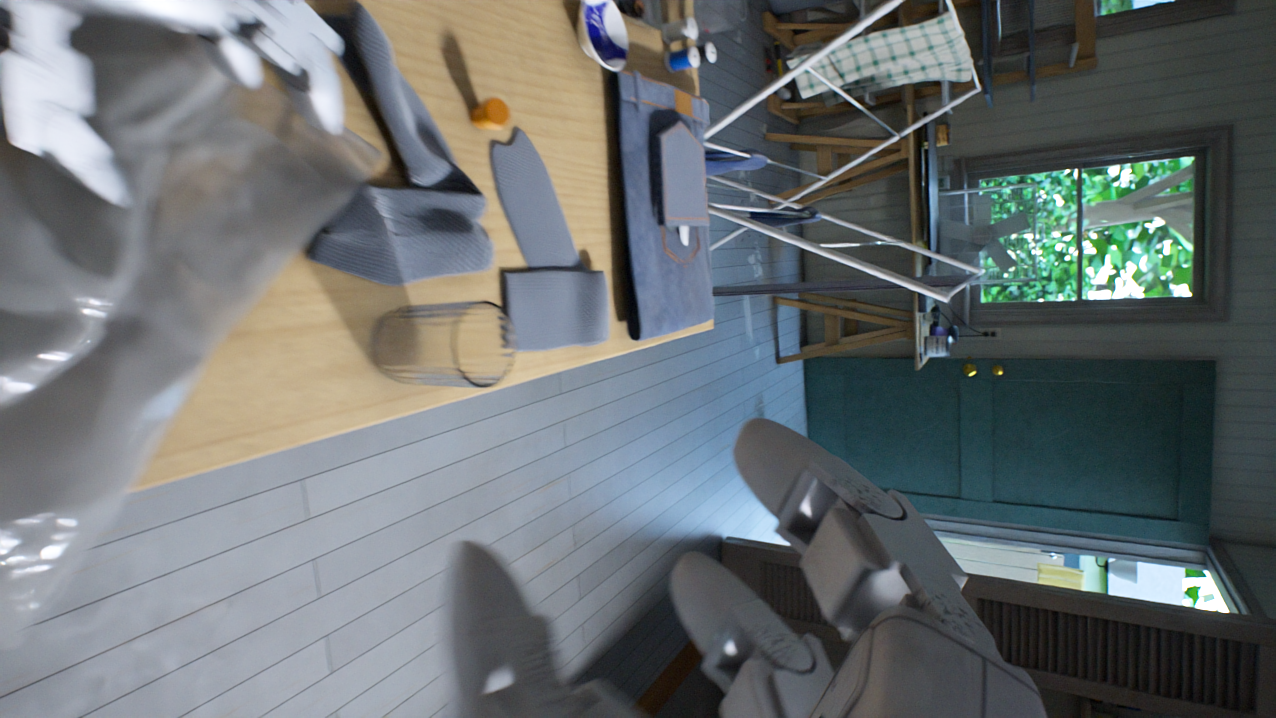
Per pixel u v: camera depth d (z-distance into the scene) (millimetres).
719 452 3028
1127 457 3315
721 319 3052
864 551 157
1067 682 2318
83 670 987
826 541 169
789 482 189
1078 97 3296
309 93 307
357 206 485
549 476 1970
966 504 3744
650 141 845
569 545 2053
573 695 121
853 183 3766
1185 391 3143
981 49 3486
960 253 3516
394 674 1483
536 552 1916
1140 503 3315
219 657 1159
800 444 197
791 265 3934
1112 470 3357
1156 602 2229
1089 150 3293
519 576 1852
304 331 469
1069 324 3452
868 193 3889
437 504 1599
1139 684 2212
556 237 712
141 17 224
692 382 2792
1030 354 3565
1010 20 3445
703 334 2886
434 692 1583
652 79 844
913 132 3173
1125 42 3167
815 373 4088
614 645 2269
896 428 3894
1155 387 3210
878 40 1249
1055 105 3351
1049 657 2350
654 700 2507
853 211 3948
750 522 3357
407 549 1520
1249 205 3012
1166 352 3251
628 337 846
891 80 1430
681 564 229
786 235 1109
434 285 573
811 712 140
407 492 1522
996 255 3501
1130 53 3163
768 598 2910
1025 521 3597
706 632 210
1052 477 3506
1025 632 2397
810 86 1383
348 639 1384
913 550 158
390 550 1479
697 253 968
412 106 544
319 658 1326
